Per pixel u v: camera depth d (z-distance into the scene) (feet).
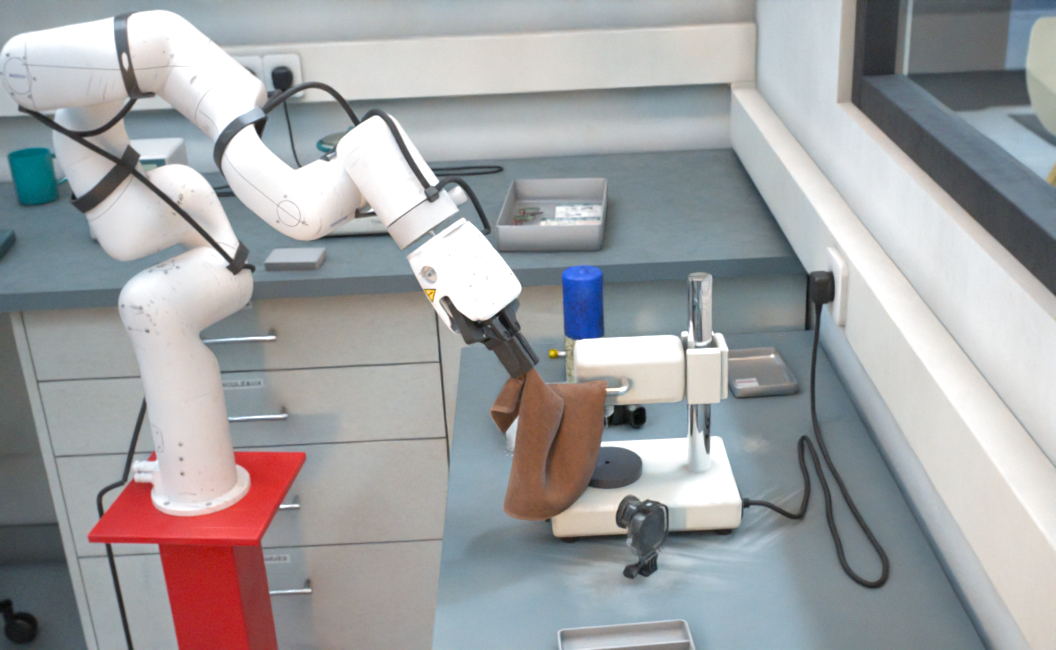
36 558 9.508
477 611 4.450
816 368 6.148
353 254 6.754
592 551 4.767
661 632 4.277
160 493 5.354
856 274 5.110
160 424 5.152
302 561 7.268
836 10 5.900
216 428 5.224
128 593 7.322
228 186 8.003
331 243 6.933
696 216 7.106
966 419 3.877
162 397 5.087
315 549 7.238
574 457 4.612
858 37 5.781
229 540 5.092
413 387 6.841
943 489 4.114
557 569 4.668
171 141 7.283
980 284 4.146
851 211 5.742
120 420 6.870
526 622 4.380
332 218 4.377
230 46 7.976
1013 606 3.535
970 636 4.212
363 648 7.527
